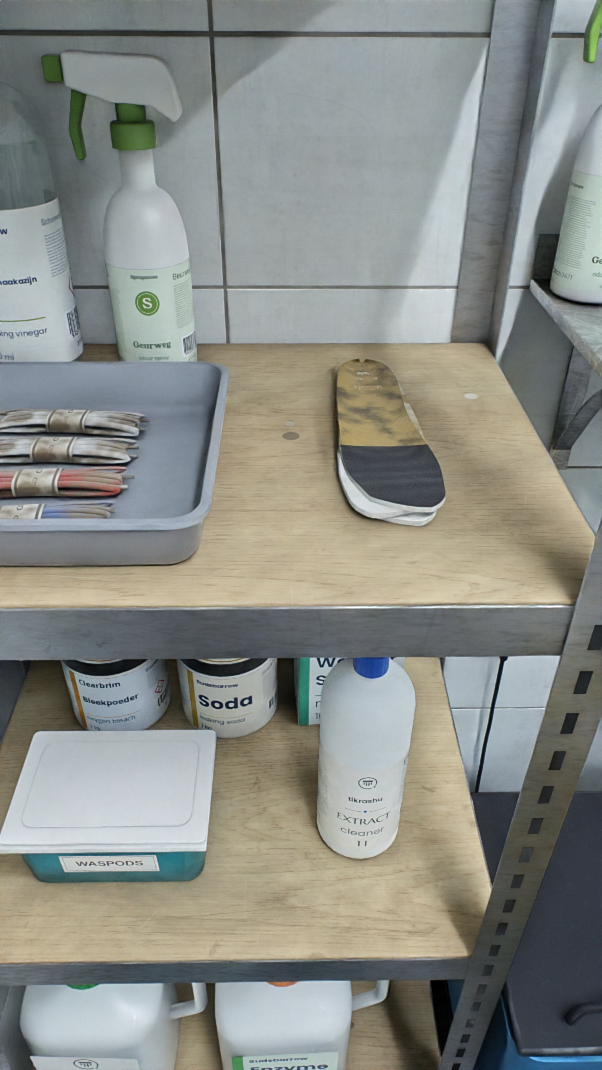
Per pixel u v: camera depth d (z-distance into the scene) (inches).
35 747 29.69
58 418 22.50
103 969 26.70
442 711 35.76
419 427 22.73
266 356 27.97
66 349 25.23
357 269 27.71
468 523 19.22
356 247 27.25
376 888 28.68
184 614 16.73
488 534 18.84
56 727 34.87
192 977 27.17
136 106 21.61
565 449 32.02
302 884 28.79
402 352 28.34
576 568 17.74
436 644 17.40
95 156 25.35
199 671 31.97
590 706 18.61
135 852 27.14
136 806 27.51
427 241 27.16
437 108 24.66
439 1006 44.25
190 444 22.33
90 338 29.12
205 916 27.78
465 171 25.80
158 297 23.95
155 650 17.37
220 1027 32.92
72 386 23.68
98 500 19.85
